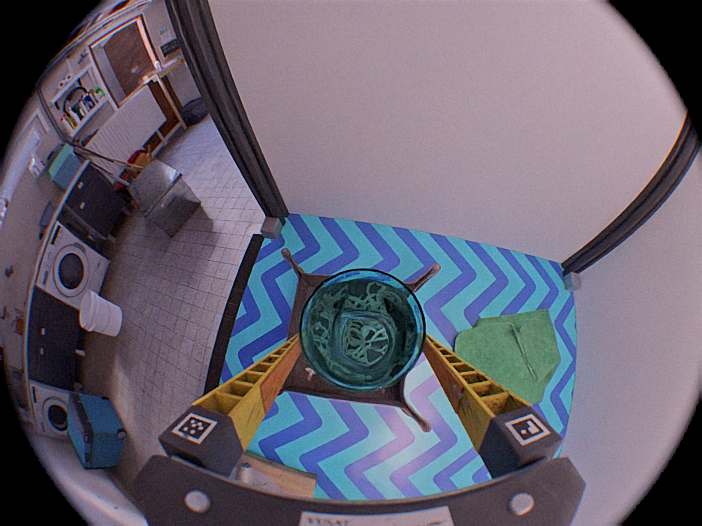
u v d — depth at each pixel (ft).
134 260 4.512
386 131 0.730
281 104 0.674
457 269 1.156
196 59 0.394
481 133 0.622
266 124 0.766
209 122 7.146
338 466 0.793
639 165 0.299
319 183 1.067
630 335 0.469
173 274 4.233
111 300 4.043
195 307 3.895
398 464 0.784
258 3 0.284
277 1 0.289
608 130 0.318
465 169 0.793
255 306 1.129
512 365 0.879
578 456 0.473
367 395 0.932
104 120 3.338
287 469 0.754
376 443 0.838
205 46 0.354
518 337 0.927
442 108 0.587
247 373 0.308
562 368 0.867
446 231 1.201
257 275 1.200
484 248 1.199
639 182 0.355
